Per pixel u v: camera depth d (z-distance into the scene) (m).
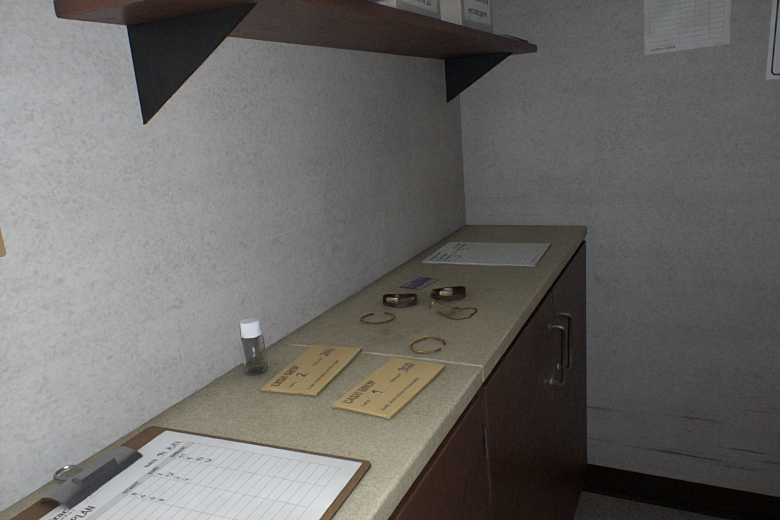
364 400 0.803
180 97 0.850
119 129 0.761
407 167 1.544
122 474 0.677
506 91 1.813
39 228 0.671
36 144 0.665
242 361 0.988
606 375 1.895
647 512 1.894
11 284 0.646
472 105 1.867
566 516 1.615
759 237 1.624
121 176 0.766
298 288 1.124
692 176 1.656
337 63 1.223
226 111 0.935
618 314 1.833
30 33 0.656
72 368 0.713
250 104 0.985
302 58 1.112
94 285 0.736
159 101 0.765
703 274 1.705
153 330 0.820
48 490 0.666
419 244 1.630
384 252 1.441
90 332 0.733
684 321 1.757
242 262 0.980
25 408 0.664
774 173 1.574
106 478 0.666
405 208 1.541
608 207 1.769
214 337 0.927
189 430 0.771
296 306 1.120
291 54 1.081
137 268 0.792
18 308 0.653
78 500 0.632
